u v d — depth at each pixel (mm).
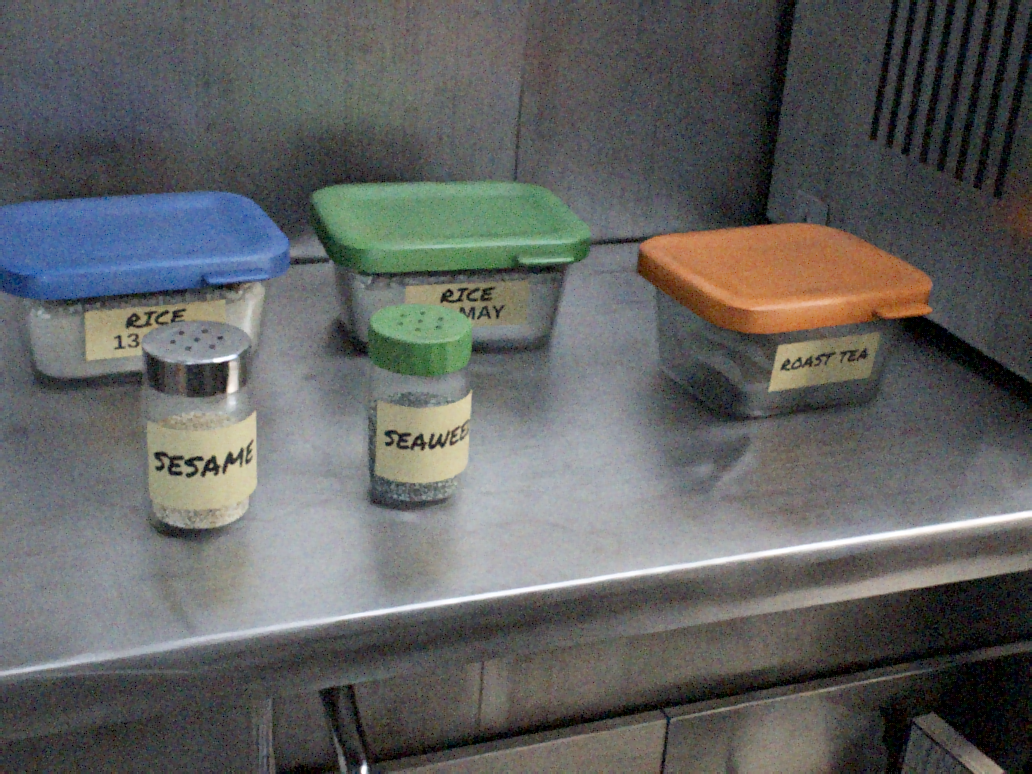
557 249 737
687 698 1139
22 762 948
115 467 626
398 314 602
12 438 644
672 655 1115
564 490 633
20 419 662
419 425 591
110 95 798
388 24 837
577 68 890
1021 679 1243
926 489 656
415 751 1062
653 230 956
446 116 872
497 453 661
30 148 794
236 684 528
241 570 558
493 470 646
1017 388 767
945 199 788
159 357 549
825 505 636
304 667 536
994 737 1262
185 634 518
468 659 562
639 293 860
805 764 1189
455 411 596
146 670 513
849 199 872
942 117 784
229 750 1003
